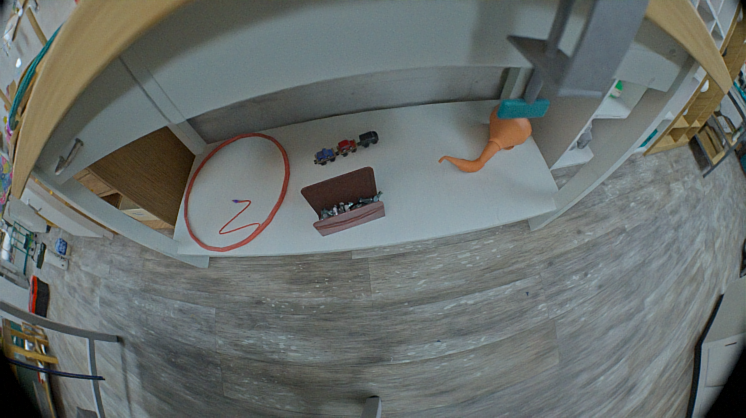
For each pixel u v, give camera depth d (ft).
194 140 2.552
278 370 1.819
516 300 1.988
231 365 1.813
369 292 2.245
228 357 1.864
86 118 0.395
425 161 2.295
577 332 1.602
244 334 2.031
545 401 1.260
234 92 0.536
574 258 2.074
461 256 2.336
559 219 2.365
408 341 1.941
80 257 2.510
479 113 2.581
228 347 1.933
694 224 1.497
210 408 1.440
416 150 2.374
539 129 2.548
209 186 2.406
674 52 0.298
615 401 0.810
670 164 2.355
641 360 0.955
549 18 0.396
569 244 2.177
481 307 2.022
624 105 1.626
